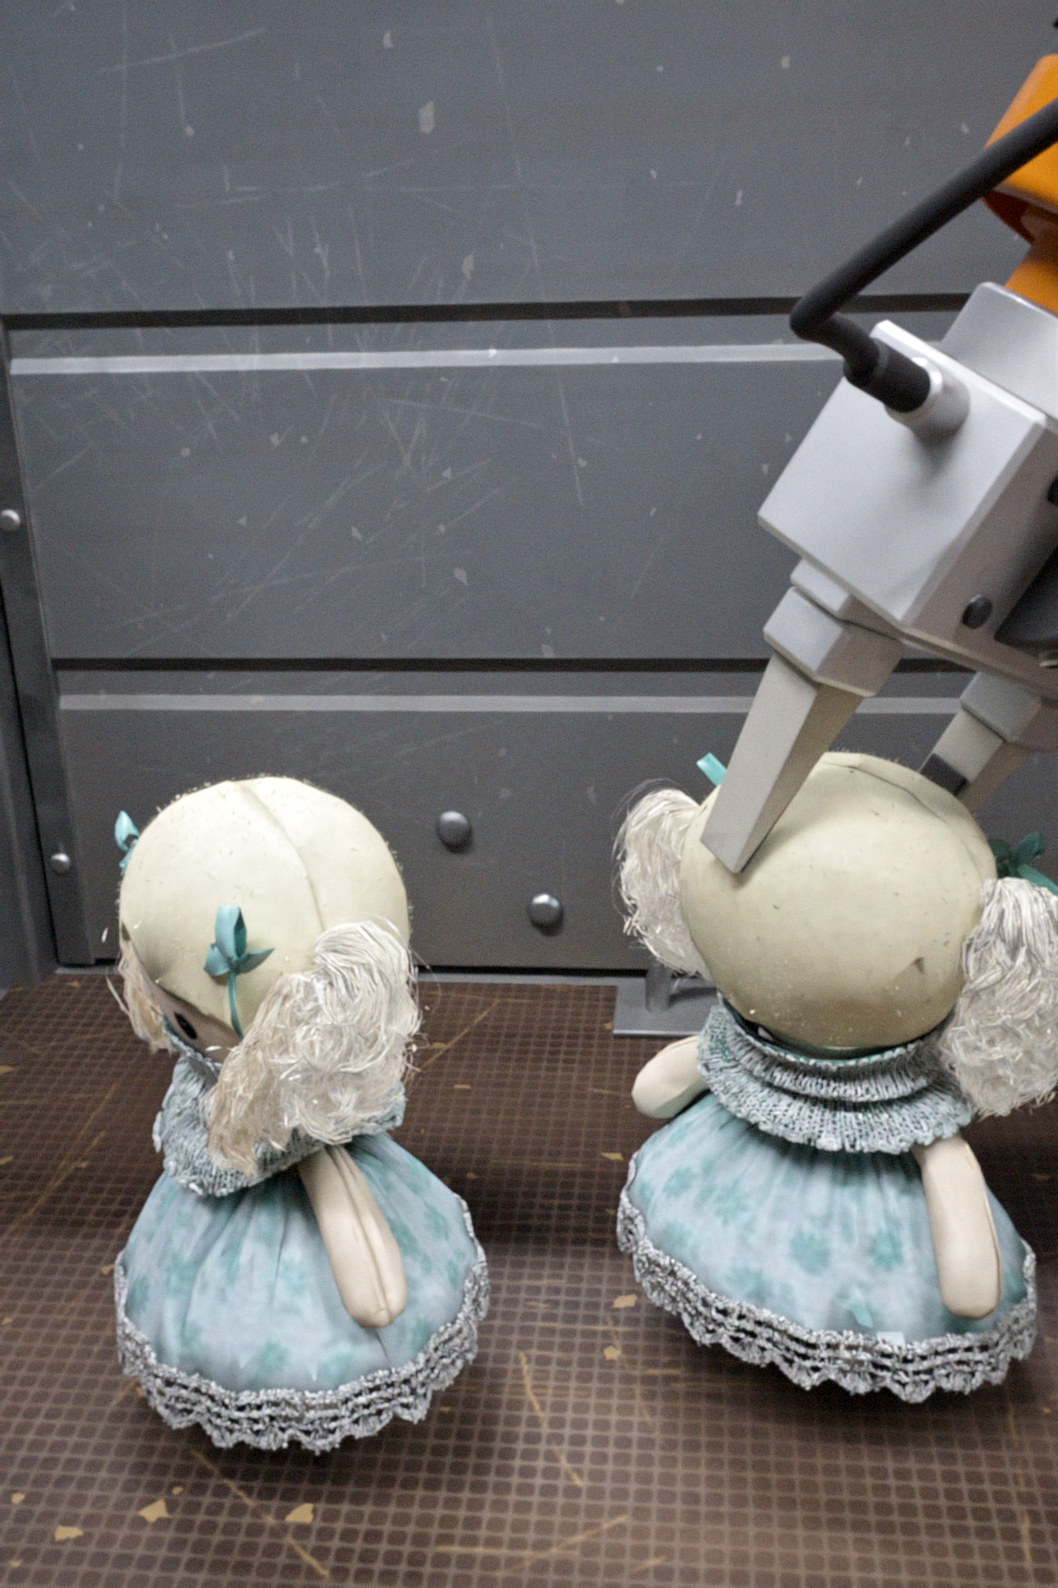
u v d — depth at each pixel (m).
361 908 0.320
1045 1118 0.484
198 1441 0.374
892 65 0.458
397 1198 0.356
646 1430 0.373
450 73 0.470
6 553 0.536
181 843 0.325
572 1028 0.541
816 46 0.458
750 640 0.523
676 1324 0.406
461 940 0.573
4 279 0.505
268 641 0.540
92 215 0.495
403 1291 0.331
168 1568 0.341
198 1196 0.355
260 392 0.510
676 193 0.476
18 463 0.525
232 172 0.486
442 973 0.582
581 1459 0.365
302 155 0.483
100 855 0.575
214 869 0.317
